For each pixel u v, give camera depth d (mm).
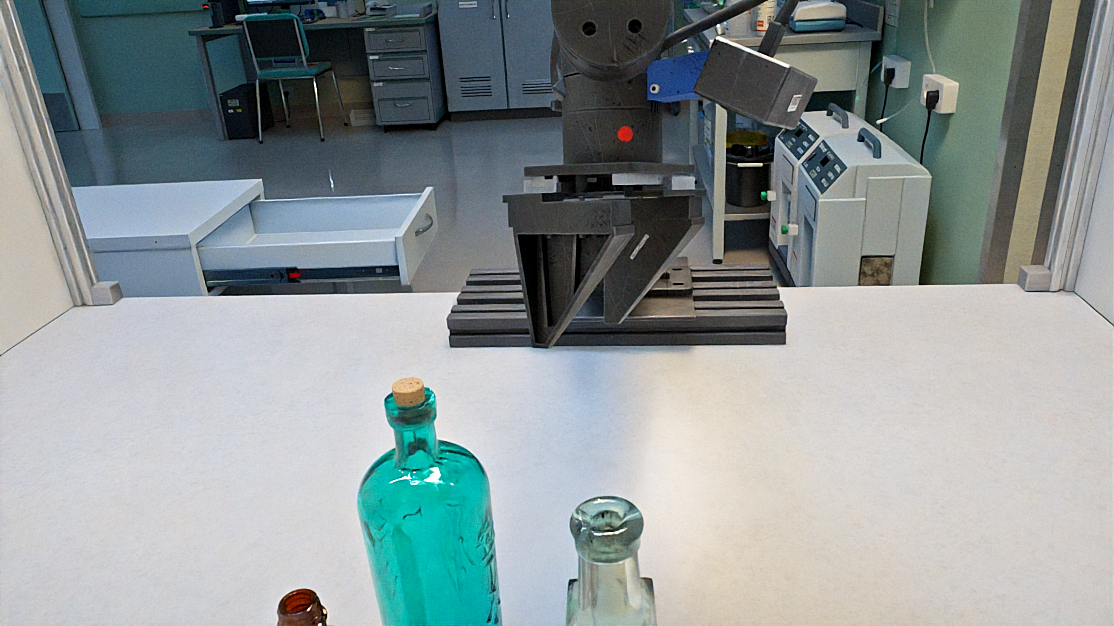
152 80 6451
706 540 675
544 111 5990
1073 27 1864
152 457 831
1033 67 1902
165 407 921
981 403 838
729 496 725
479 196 4286
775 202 3007
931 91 2296
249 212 2075
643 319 961
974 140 2161
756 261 3268
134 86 6479
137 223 1795
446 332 1056
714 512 706
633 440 812
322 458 813
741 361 945
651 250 567
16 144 1098
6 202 1080
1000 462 748
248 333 1086
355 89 6396
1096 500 694
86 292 1192
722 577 636
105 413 916
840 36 2870
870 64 3038
